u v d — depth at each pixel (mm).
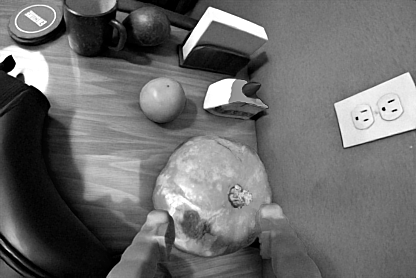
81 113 251
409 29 145
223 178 220
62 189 214
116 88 286
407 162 152
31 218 120
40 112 185
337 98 245
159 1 1591
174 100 258
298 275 53
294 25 324
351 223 203
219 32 286
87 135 248
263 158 381
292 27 329
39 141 179
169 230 118
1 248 93
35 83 223
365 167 199
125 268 65
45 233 121
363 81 208
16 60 212
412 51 145
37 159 164
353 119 216
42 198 140
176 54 360
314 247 245
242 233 220
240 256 312
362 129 204
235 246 222
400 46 158
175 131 317
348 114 224
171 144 308
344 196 220
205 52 322
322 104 269
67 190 217
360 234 188
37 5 226
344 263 196
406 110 153
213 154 229
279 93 357
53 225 131
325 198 247
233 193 216
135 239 97
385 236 159
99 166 247
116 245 228
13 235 104
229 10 569
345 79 233
